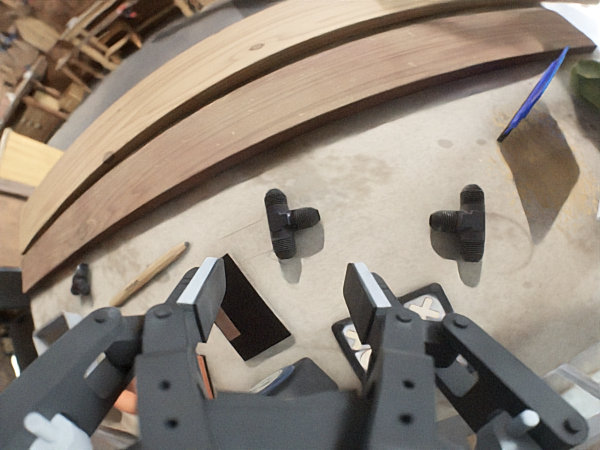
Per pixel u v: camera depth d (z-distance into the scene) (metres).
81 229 0.255
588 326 0.120
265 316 0.182
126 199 0.235
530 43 0.156
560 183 0.150
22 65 1.368
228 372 0.189
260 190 0.214
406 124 0.193
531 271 0.147
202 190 0.231
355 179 0.195
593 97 0.123
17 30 0.906
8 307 1.184
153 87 0.272
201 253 0.217
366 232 0.185
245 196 0.216
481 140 0.175
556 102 0.159
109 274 0.248
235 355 0.190
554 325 0.132
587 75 0.114
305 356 0.177
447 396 0.057
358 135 0.202
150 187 0.227
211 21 1.752
